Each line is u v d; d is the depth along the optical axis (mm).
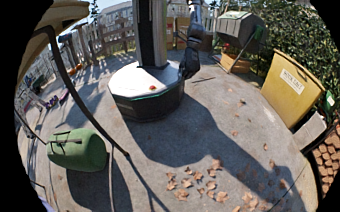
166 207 342
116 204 304
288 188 290
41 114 576
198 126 692
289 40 667
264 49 1210
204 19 1915
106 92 930
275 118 758
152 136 625
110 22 1369
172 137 628
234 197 364
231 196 371
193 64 424
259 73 1488
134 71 694
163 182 437
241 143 599
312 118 359
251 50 1099
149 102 545
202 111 789
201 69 1321
